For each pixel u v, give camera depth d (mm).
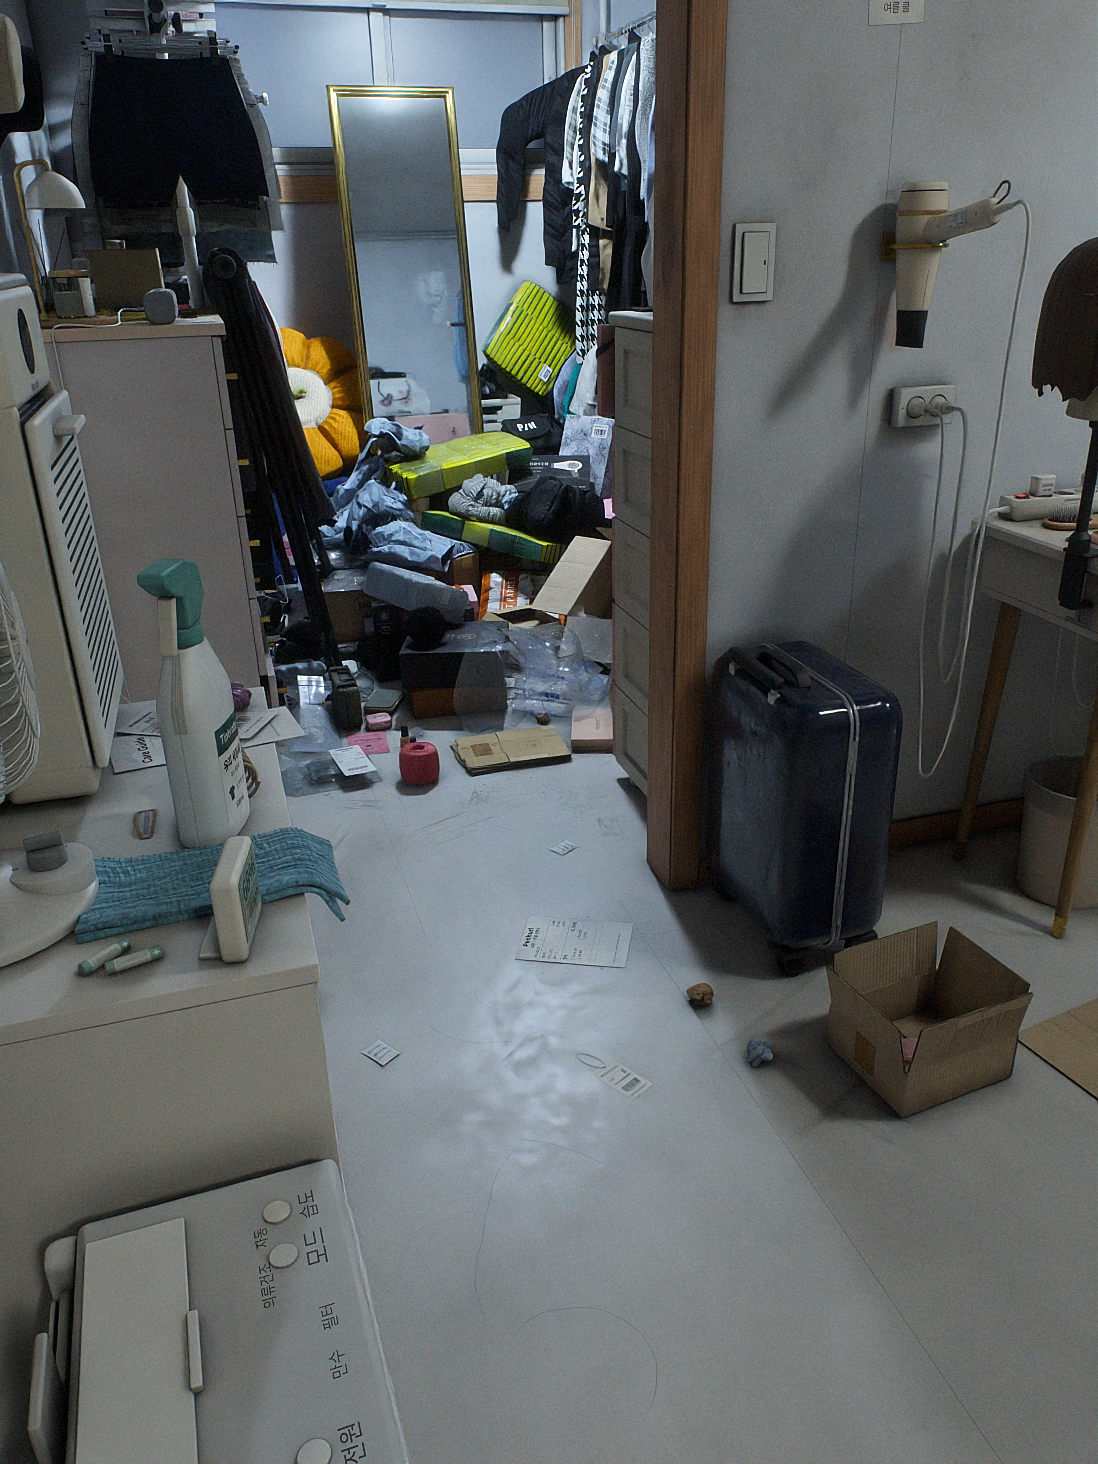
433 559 3625
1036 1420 1260
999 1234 1495
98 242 4251
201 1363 728
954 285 1978
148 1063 863
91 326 2349
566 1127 1692
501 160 4427
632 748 2660
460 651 3100
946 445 2099
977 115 1872
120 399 2420
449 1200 1567
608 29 4511
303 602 4230
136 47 2645
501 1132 1685
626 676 2613
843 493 2071
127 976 864
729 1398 1291
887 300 1950
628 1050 1850
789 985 2002
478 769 2831
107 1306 772
